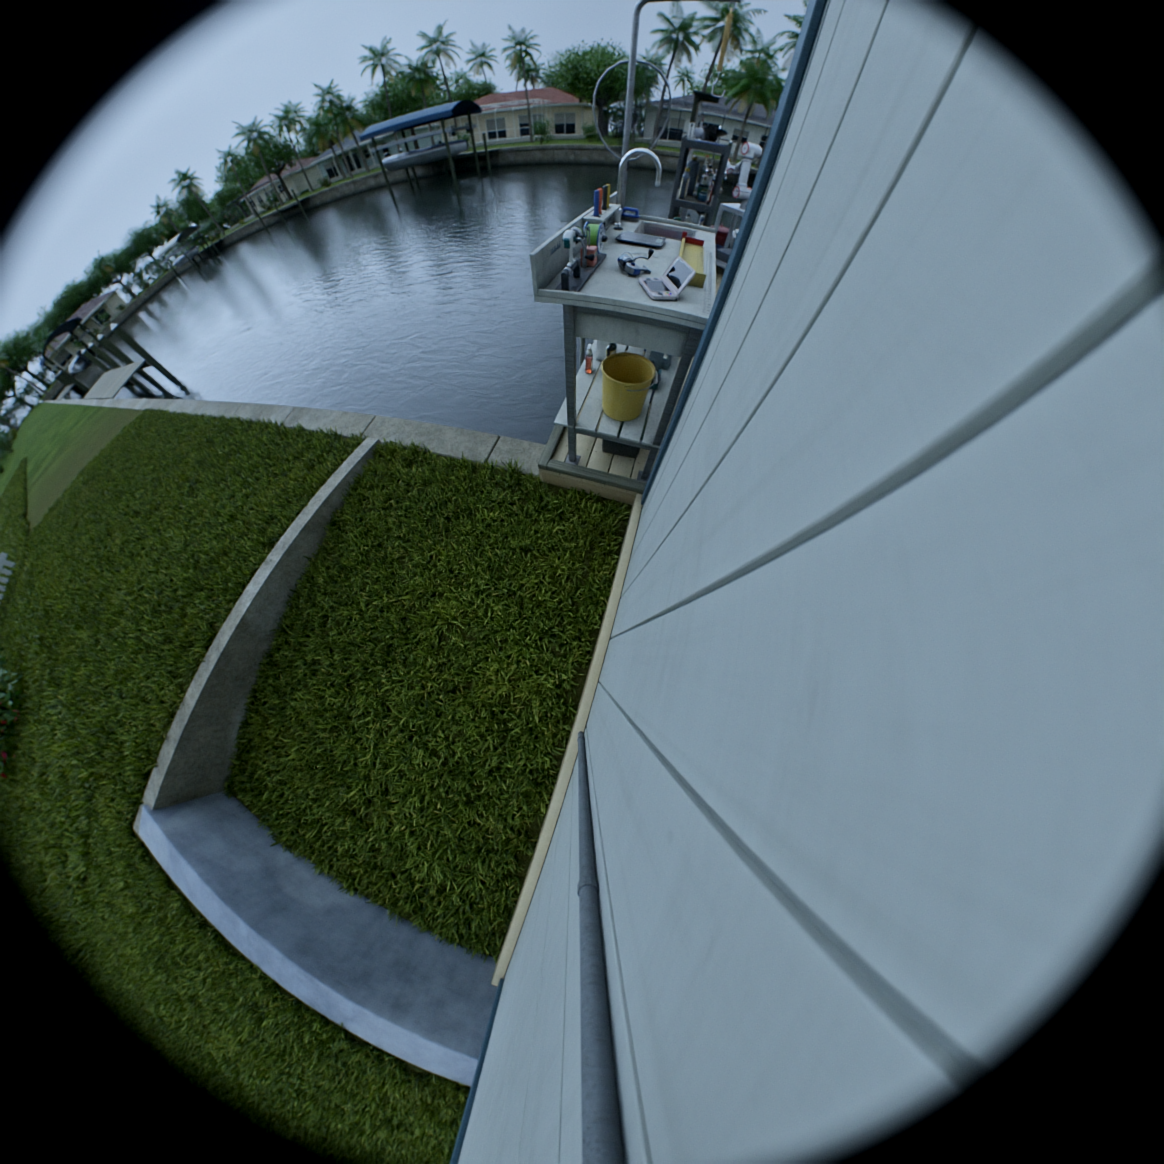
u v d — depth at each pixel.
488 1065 0.296
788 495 0.197
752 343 0.336
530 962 0.448
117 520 1.379
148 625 1.027
